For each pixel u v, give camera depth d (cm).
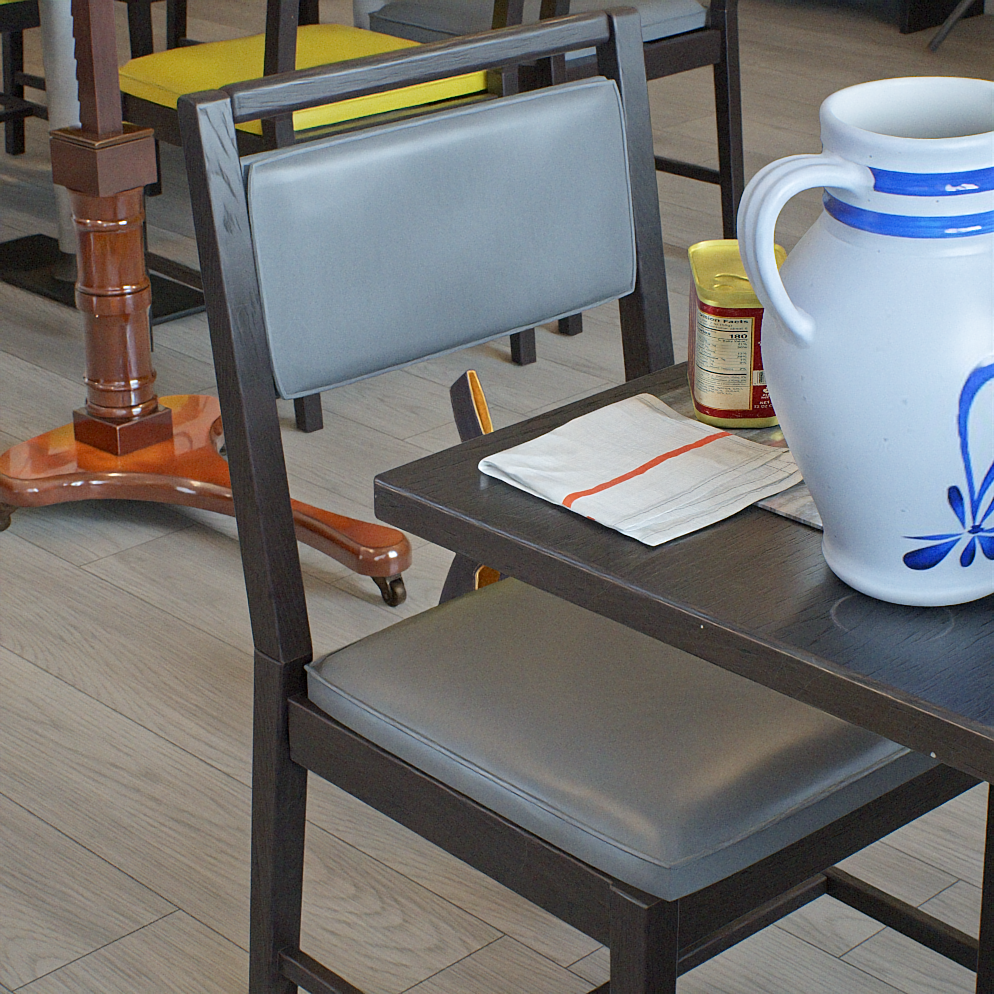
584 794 159.2
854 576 117.4
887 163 107.1
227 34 578.2
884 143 106.8
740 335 135.7
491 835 165.2
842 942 222.8
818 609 117.1
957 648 113.2
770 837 158.6
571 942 223.0
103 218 300.1
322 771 179.3
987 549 114.8
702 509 127.5
